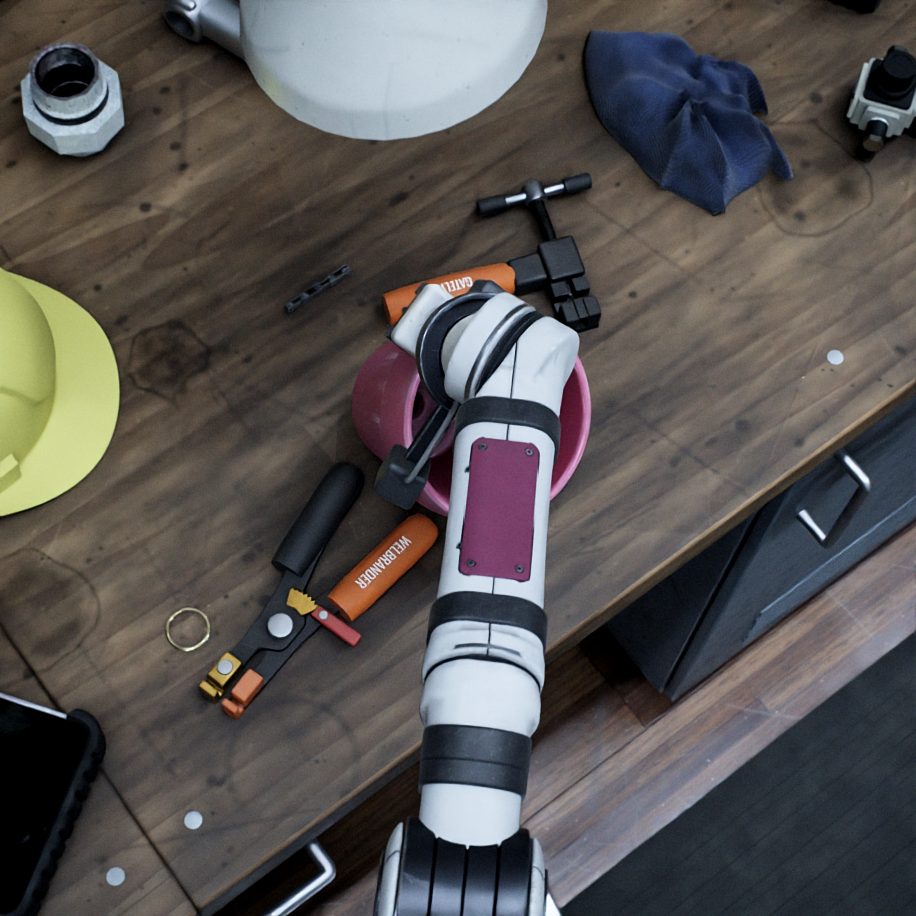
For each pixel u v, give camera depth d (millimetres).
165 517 1293
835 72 1456
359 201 1396
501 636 803
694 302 1374
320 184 1401
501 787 776
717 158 1370
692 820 2129
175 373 1335
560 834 2119
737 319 1369
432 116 931
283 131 1417
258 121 1420
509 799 780
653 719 2175
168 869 1200
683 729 2172
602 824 2125
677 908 2088
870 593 2246
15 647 1257
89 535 1286
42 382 1241
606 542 1298
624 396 1342
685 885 2099
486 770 776
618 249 1389
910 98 1388
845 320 1372
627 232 1394
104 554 1281
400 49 909
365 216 1391
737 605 1817
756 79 1413
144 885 1196
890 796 2147
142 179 1396
